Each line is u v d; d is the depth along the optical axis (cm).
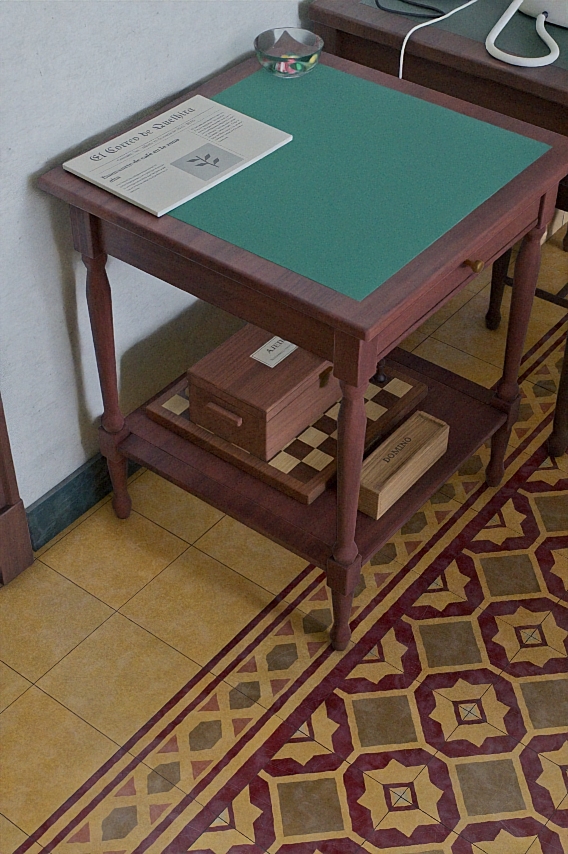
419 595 224.8
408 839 189.8
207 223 181.3
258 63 218.1
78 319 215.9
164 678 211.2
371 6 225.8
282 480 213.9
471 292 291.7
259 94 209.8
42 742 201.9
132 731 203.5
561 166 193.6
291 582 226.9
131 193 185.4
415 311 180.8
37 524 228.8
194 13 206.9
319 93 210.2
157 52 203.6
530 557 231.6
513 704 207.8
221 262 174.4
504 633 218.6
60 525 234.7
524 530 236.6
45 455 224.4
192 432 222.7
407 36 216.6
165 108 206.2
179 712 206.3
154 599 223.8
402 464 212.3
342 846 188.9
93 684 210.2
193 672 212.2
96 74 194.6
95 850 188.2
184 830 190.6
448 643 217.0
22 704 207.3
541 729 204.3
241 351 221.2
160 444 223.9
